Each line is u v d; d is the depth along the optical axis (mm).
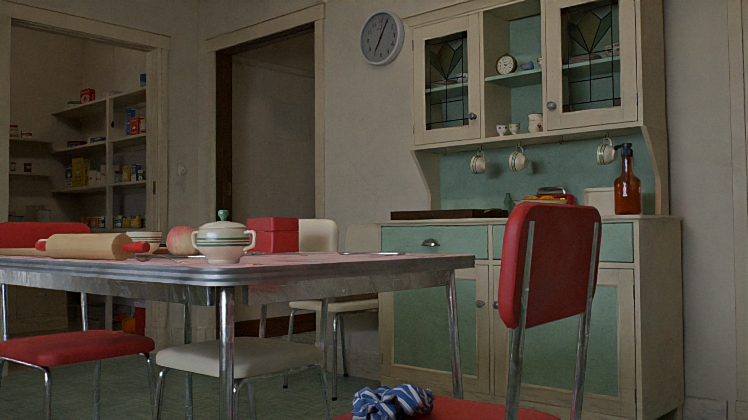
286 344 2166
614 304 2560
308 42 5931
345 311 3515
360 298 3584
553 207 1094
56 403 3387
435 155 3573
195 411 3226
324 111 4226
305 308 3599
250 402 2388
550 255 1103
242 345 2146
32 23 4252
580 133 2894
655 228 2618
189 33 5072
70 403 3386
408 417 1296
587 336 1260
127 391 3643
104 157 6478
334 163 4166
